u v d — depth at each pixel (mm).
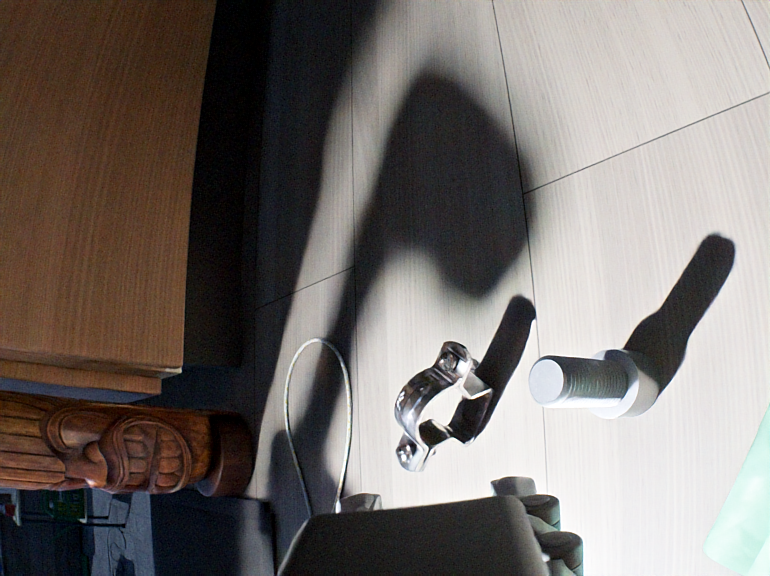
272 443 507
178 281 500
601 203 294
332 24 538
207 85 619
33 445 410
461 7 398
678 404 245
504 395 325
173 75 539
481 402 334
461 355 311
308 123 539
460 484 338
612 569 253
